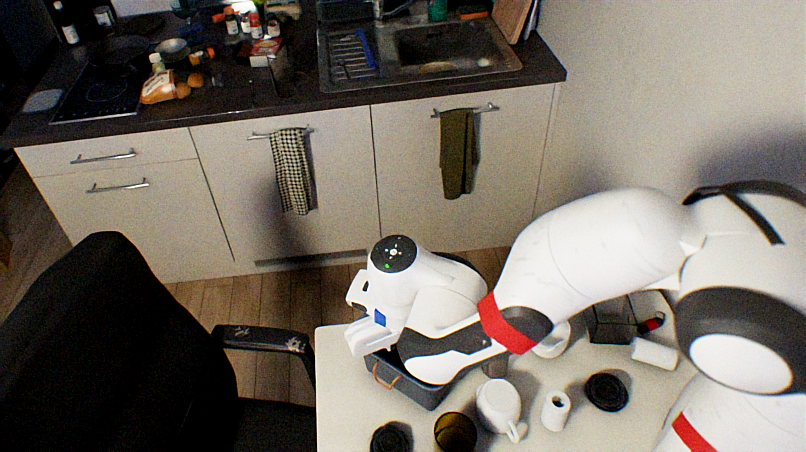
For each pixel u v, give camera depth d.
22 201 2.904
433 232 2.142
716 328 0.436
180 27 2.234
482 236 2.253
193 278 2.335
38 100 1.898
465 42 2.069
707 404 0.592
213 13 2.342
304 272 2.316
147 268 1.136
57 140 1.756
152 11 2.421
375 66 1.829
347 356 1.194
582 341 1.158
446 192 1.891
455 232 2.148
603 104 1.473
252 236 2.108
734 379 0.440
